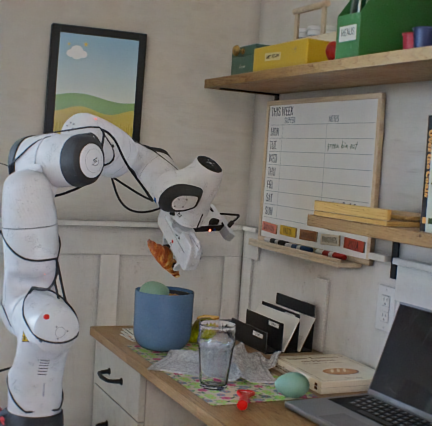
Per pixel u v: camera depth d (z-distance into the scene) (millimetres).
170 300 2107
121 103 2490
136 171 1986
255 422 1607
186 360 2056
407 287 1930
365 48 1771
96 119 1691
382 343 2026
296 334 2259
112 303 2545
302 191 2383
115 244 2532
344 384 1863
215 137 2655
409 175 1955
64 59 2402
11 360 2433
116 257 2538
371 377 1906
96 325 2536
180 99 2591
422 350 1717
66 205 2466
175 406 2127
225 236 2116
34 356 1541
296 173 2417
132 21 2500
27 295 1580
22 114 2384
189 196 1937
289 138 2461
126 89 2492
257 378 1928
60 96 2408
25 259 1540
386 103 2047
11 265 1559
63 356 1574
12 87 2364
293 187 2431
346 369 1973
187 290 2228
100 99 2461
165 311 2107
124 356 2130
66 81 2411
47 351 1521
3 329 2415
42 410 1583
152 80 2546
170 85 2573
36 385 1572
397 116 2004
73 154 1555
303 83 2176
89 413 2554
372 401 1742
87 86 2440
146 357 2080
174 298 2110
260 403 1742
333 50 1910
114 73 2471
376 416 1636
